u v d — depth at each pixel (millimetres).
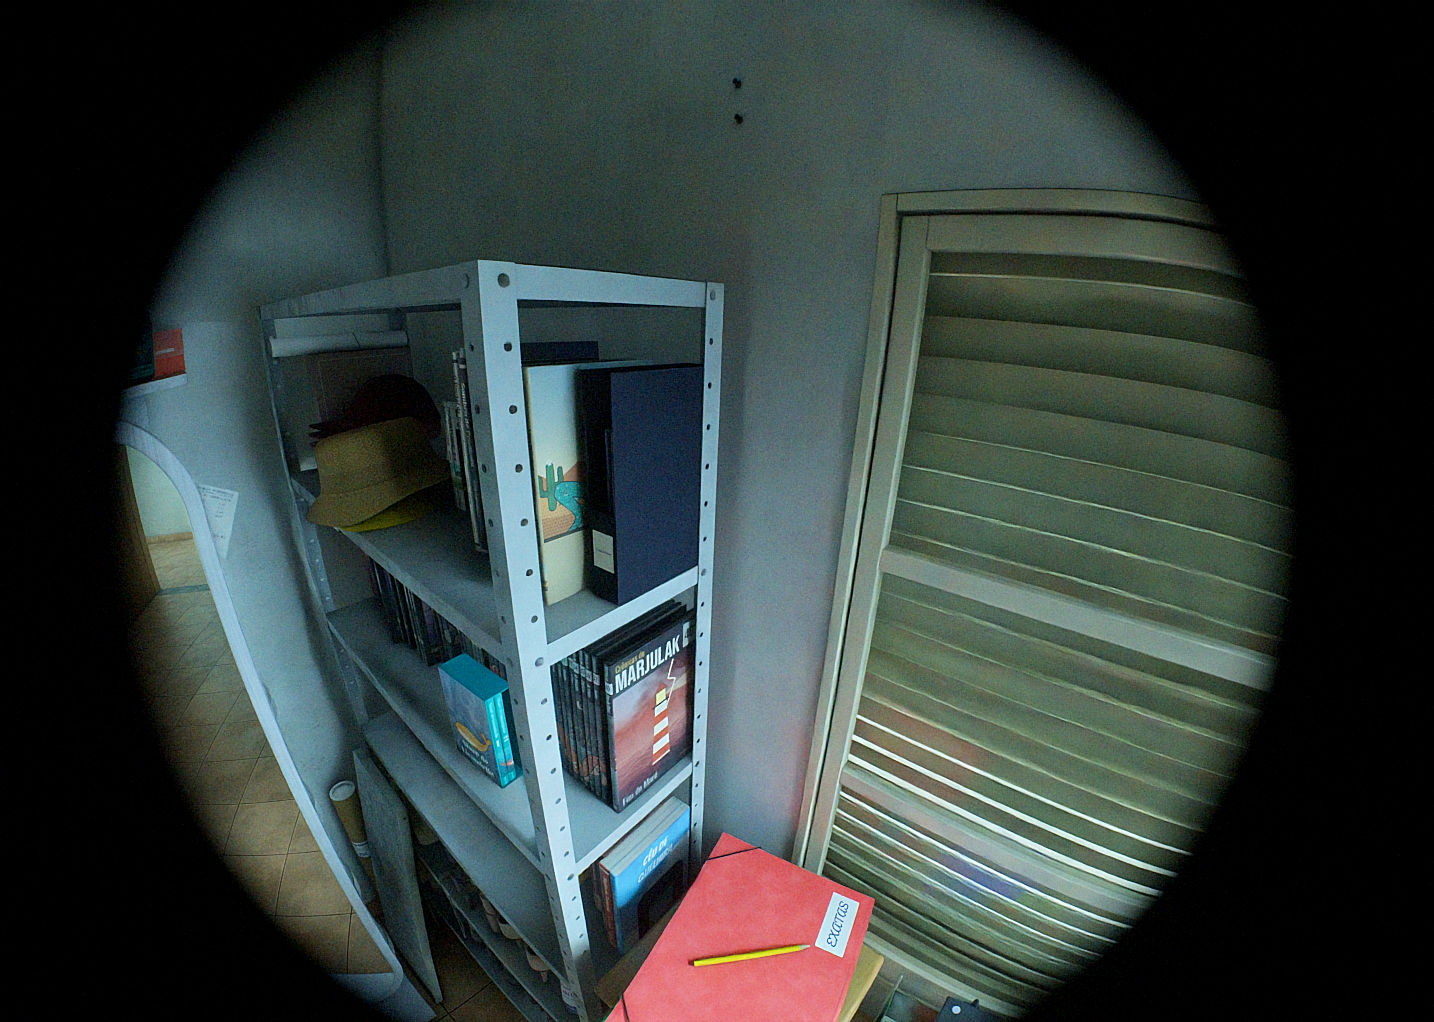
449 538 737
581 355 706
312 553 1094
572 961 684
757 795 840
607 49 635
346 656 1205
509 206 849
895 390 538
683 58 572
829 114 492
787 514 658
